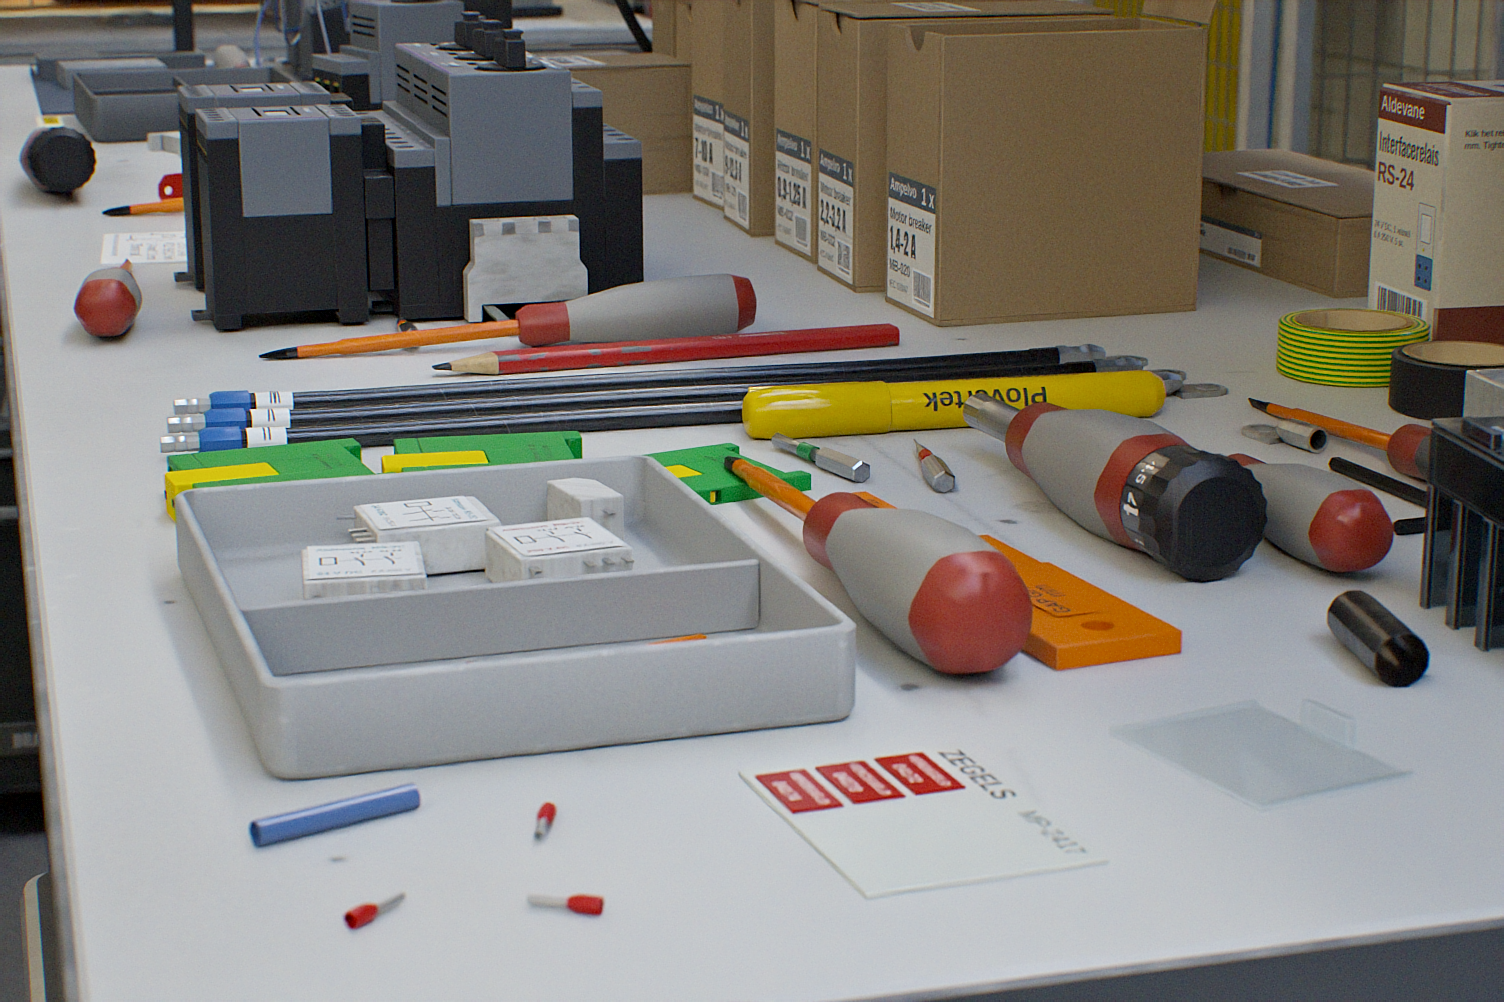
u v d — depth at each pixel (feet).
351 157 3.348
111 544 2.411
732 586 2.113
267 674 1.823
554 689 1.864
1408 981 1.599
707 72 4.362
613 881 1.659
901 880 1.650
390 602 2.029
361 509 2.319
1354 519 2.253
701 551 2.271
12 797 10.052
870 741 1.905
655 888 1.648
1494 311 3.163
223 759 1.871
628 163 3.447
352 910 1.587
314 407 2.911
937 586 1.992
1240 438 2.805
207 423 2.792
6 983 8.472
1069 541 2.417
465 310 3.425
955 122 3.336
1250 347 3.269
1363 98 17.272
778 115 3.967
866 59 3.554
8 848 9.563
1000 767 1.853
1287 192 3.752
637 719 1.889
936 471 2.591
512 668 1.851
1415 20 16.581
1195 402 2.972
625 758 1.872
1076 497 2.401
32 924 2.649
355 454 2.613
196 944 1.569
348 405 2.922
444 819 1.760
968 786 1.807
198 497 2.311
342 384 3.070
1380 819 1.758
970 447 2.767
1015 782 1.825
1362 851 1.705
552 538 2.222
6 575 9.383
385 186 3.370
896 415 2.812
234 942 1.571
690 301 3.273
